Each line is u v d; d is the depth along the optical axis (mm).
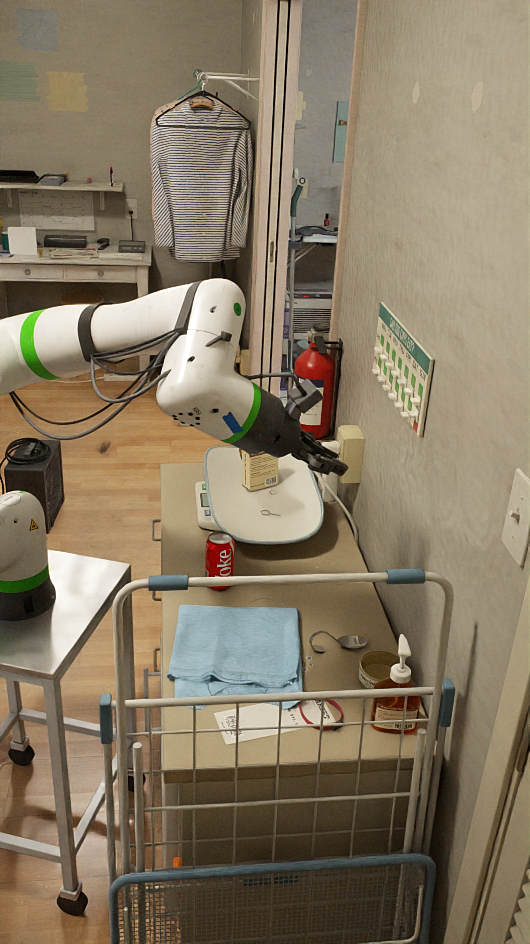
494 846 1191
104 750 1266
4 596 1711
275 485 2088
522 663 1063
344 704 1467
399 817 1433
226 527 1860
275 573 1826
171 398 1170
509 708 1104
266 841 1421
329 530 2002
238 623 1651
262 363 4252
